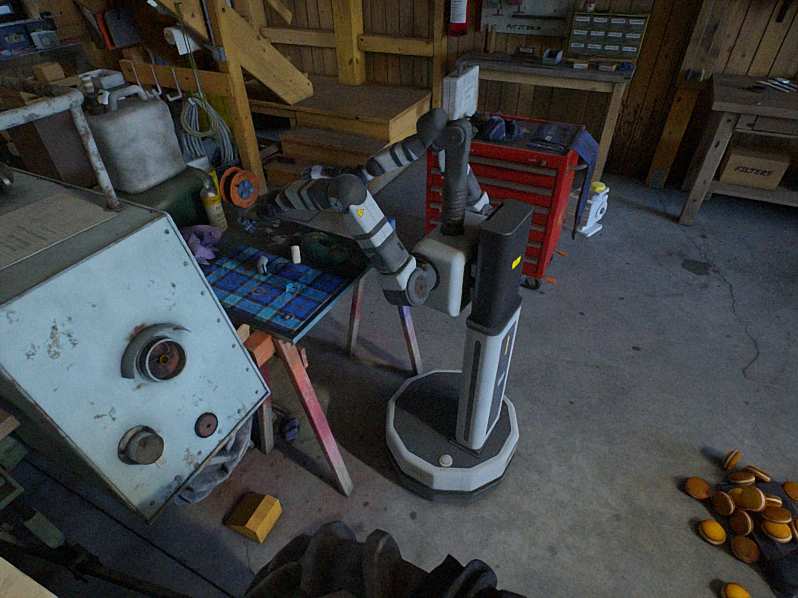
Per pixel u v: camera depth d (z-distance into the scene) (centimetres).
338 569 74.8
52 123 333.0
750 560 159.6
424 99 414.2
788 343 243.6
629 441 200.0
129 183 163.6
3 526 129.9
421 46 404.9
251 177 359.6
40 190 122.3
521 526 172.9
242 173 350.6
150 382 109.7
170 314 113.2
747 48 319.5
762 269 294.3
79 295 96.0
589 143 242.1
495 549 166.8
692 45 319.2
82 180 362.4
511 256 119.6
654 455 194.6
